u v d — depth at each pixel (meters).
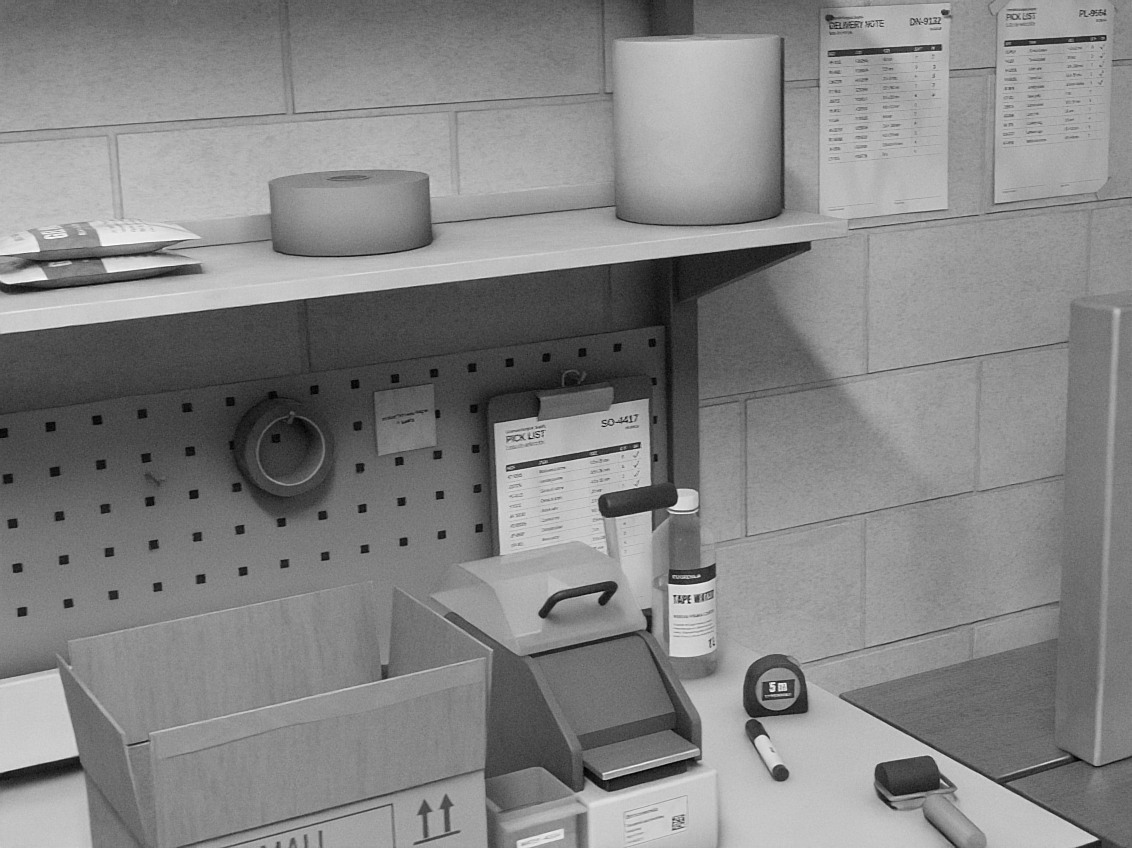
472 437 2.216
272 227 1.931
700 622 2.259
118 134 1.992
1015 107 2.579
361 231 1.878
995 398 2.671
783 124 2.095
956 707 2.473
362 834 1.584
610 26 2.251
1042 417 2.723
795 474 2.524
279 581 2.133
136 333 2.045
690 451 2.354
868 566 2.620
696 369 2.333
